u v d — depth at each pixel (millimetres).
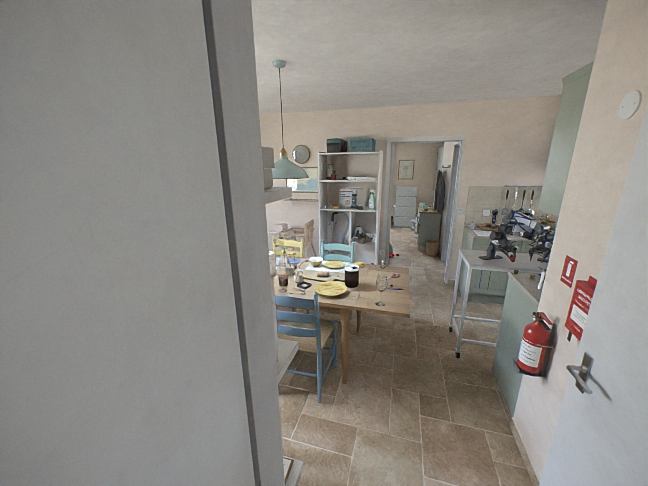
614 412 855
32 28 74
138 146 105
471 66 2214
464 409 2008
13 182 72
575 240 1322
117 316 102
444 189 5053
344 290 2150
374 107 3753
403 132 3737
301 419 1941
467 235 3603
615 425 848
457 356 2509
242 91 195
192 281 138
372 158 3936
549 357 1472
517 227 2159
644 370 764
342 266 2667
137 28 102
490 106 3392
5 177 71
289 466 692
